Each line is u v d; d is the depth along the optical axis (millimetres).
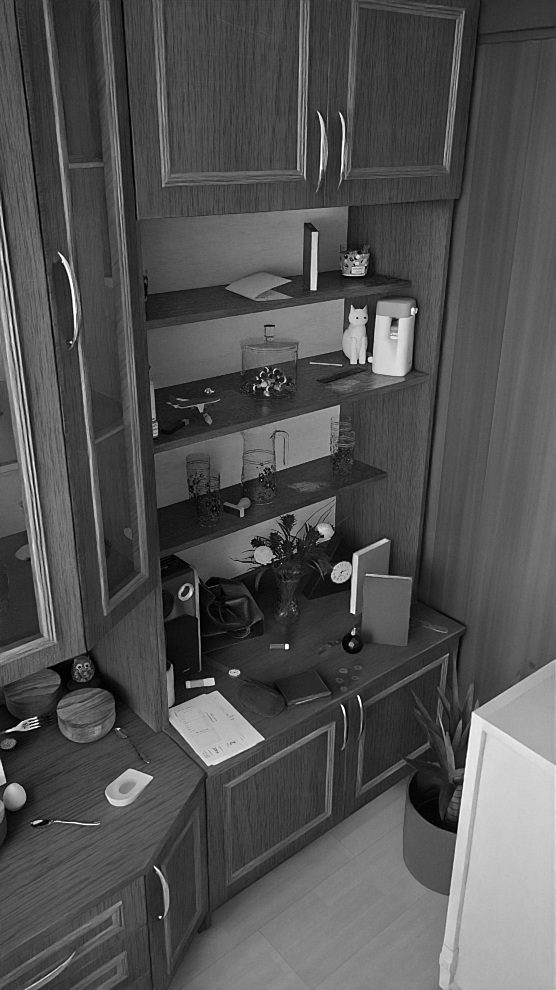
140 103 1332
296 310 2162
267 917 2005
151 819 1626
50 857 1542
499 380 1990
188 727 1861
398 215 2043
